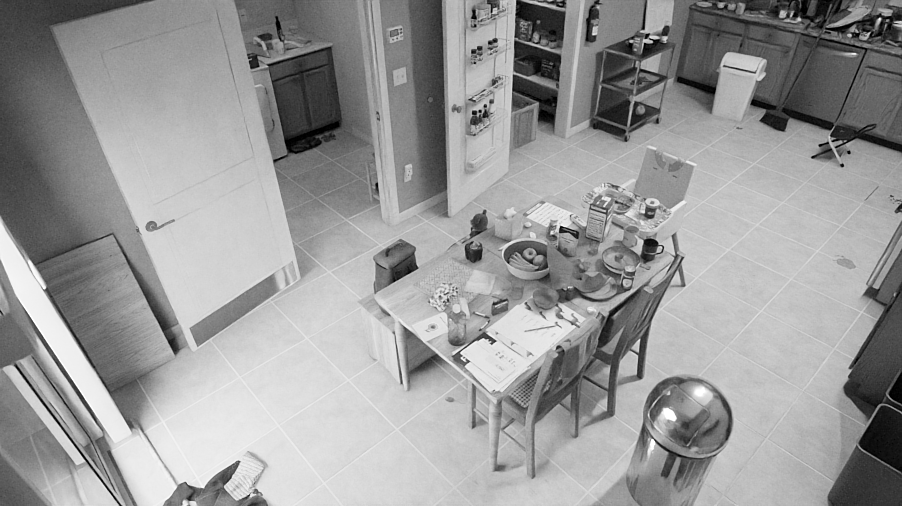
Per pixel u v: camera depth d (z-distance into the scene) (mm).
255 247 3741
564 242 3131
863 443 2848
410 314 2826
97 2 2653
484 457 3042
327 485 2932
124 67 2685
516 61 6016
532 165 5441
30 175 2789
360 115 5751
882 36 5365
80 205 3010
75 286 3119
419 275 3056
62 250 3050
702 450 2379
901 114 5337
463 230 4643
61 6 2567
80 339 3213
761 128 5964
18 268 2338
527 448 2828
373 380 3460
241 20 5481
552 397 2775
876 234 4503
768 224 4633
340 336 3750
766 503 2809
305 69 5488
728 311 3863
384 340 3303
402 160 4456
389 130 4208
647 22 5806
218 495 2892
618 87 5610
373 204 4966
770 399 3294
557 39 5630
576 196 5006
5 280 977
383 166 4375
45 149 2782
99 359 3313
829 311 3843
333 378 3478
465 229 4653
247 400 3359
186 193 3191
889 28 5404
